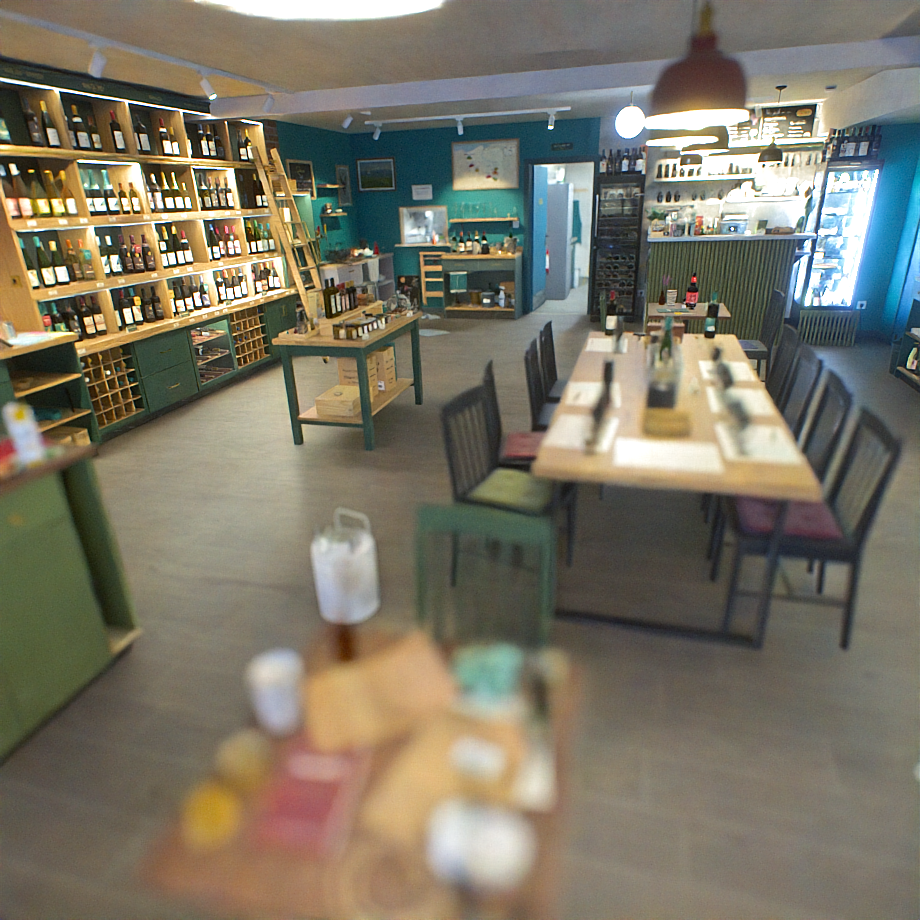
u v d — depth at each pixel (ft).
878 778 6.224
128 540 11.139
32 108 14.332
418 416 16.905
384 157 29.629
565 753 3.678
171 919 5.220
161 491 13.003
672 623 8.514
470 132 28.248
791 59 14.574
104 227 16.746
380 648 4.586
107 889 5.469
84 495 7.542
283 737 3.858
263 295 21.772
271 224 22.648
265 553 10.565
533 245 29.823
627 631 8.390
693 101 6.812
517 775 3.526
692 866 5.475
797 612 8.650
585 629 8.456
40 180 14.918
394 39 12.357
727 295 22.615
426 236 39.055
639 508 11.609
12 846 5.871
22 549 6.535
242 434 16.046
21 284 13.745
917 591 9.008
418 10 10.501
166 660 8.168
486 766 3.598
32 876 5.602
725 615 8.144
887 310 22.852
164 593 9.579
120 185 16.513
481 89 16.556
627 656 7.942
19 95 14.295
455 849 2.934
